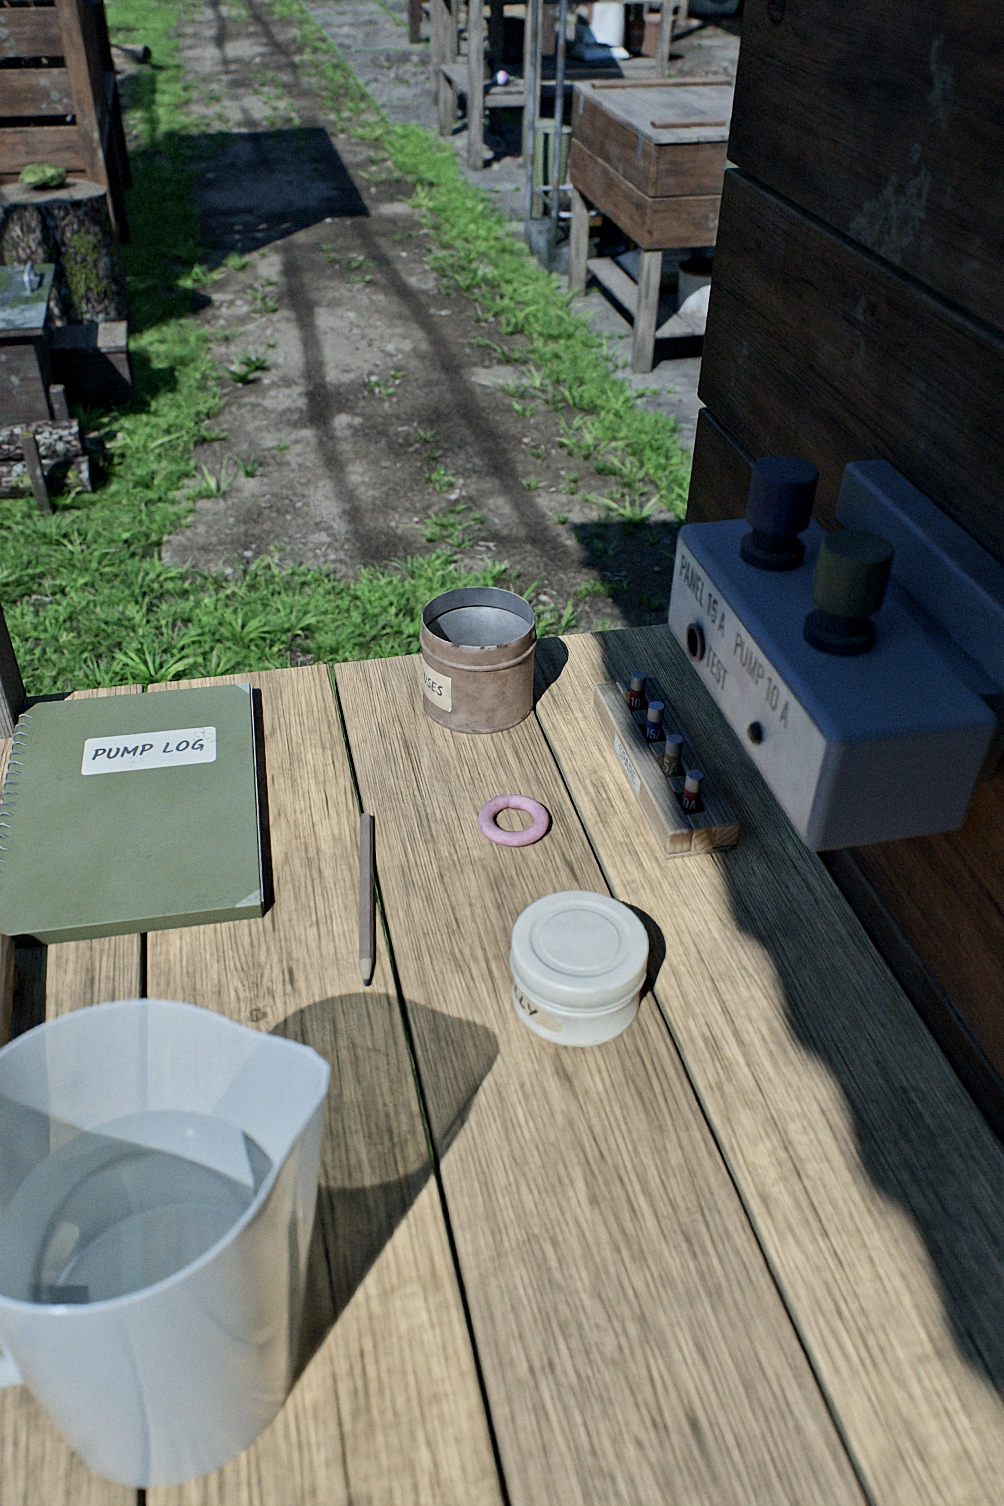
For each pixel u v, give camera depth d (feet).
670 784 2.343
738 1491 1.425
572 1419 1.486
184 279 13.692
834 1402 1.509
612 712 2.523
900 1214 1.707
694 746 2.435
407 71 24.764
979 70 1.549
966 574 1.603
